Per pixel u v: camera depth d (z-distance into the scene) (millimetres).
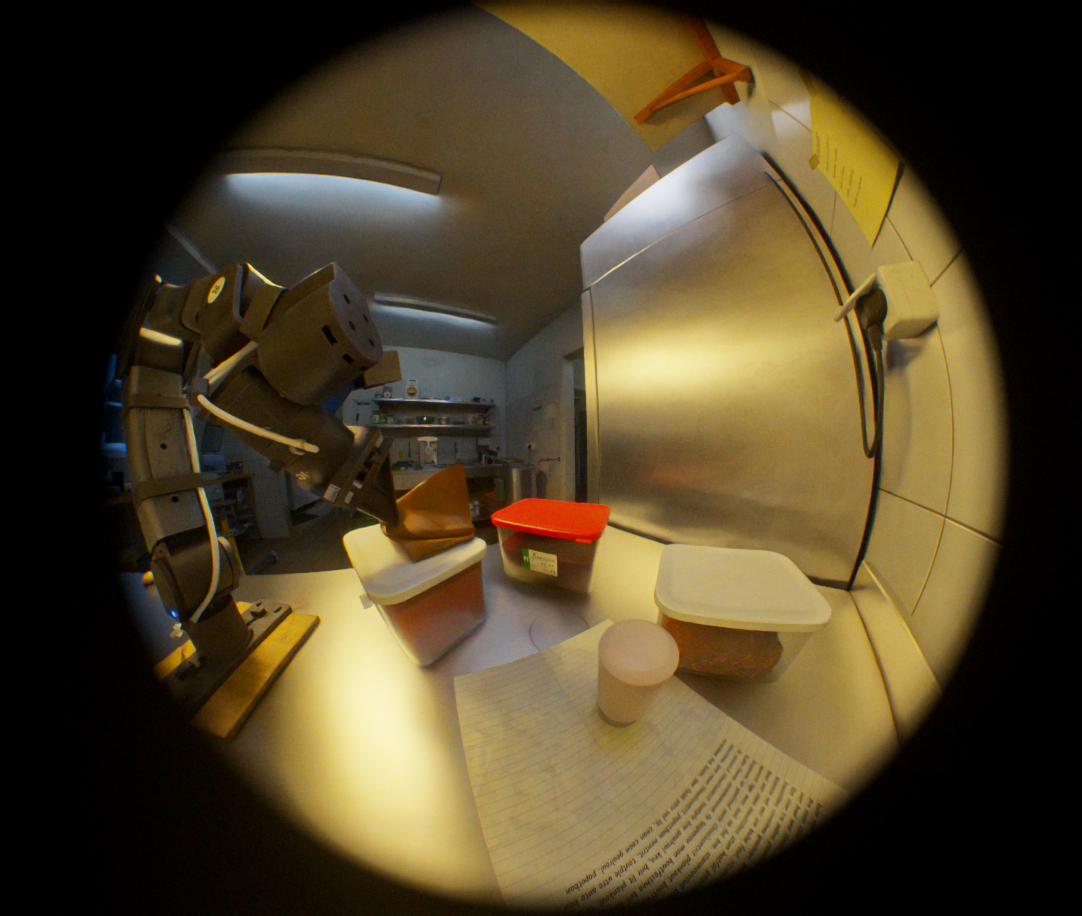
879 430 75
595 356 626
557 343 2018
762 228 169
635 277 452
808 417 198
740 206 180
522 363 2708
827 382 163
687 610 122
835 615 91
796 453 218
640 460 503
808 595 85
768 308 220
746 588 126
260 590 112
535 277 1381
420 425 2233
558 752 68
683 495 407
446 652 159
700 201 241
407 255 911
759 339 249
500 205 705
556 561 283
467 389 2849
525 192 637
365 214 493
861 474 124
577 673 146
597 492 641
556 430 2083
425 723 75
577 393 5414
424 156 324
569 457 2002
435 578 153
